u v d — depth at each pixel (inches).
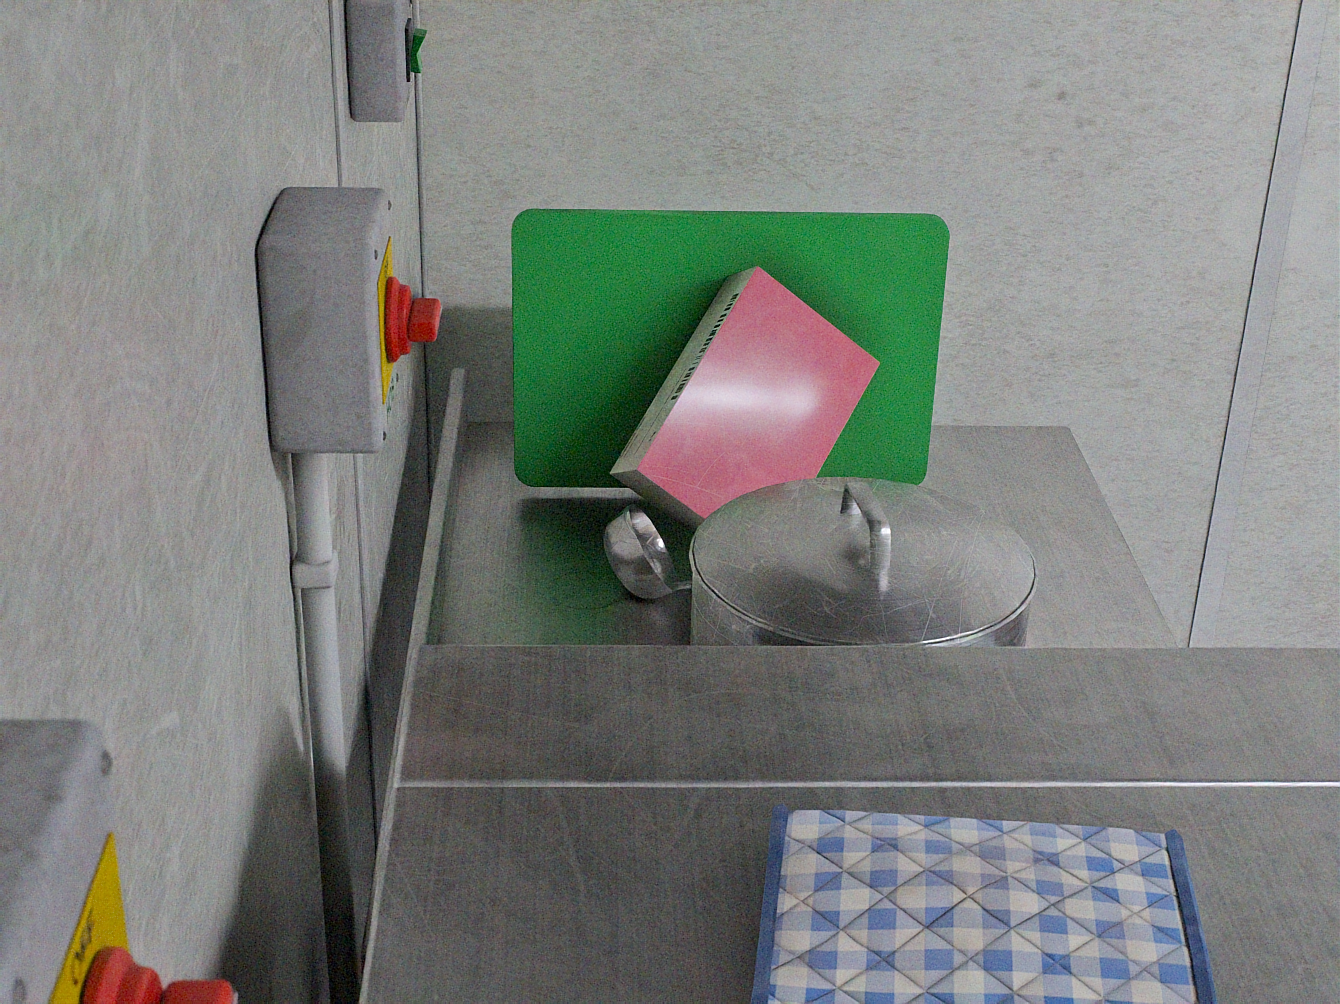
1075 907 33.01
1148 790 37.76
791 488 57.51
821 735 39.13
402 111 56.01
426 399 83.44
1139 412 85.17
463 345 82.59
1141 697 40.65
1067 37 77.35
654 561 69.21
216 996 17.88
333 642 46.40
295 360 41.16
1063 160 79.71
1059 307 82.73
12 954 15.20
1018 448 79.25
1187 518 87.73
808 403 69.10
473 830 36.12
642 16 76.38
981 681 41.04
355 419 41.85
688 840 36.02
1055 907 32.98
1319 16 77.17
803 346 69.13
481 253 80.71
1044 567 70.62
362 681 60.32
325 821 48.62
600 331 71.51
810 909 33.14
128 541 29.26
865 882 33.55
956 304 82.50
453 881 34.81
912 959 31.96
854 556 53.27
